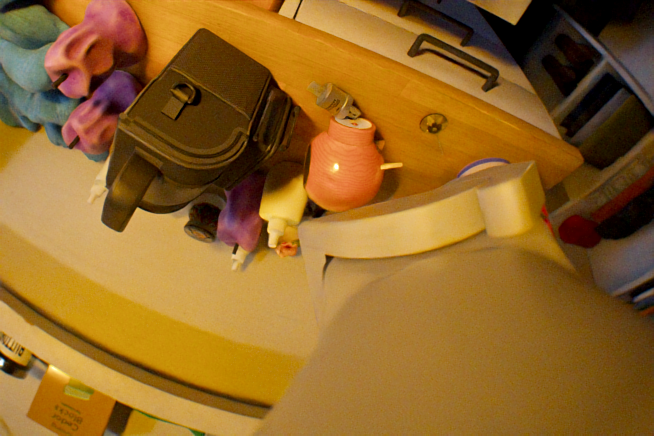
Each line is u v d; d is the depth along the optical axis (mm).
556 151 299
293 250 477
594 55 894
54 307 357
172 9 318
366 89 321
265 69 329
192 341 393
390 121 340
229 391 344
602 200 532
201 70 274
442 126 315
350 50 305
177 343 384
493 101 350
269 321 449
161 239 510
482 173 88
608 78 631
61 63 250
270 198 384
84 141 338
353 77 315
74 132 343
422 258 56
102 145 350
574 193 847
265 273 515
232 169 315
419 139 346
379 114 337
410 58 361
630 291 326
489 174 77
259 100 298
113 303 400
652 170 389
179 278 467
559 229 670
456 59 407
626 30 754
